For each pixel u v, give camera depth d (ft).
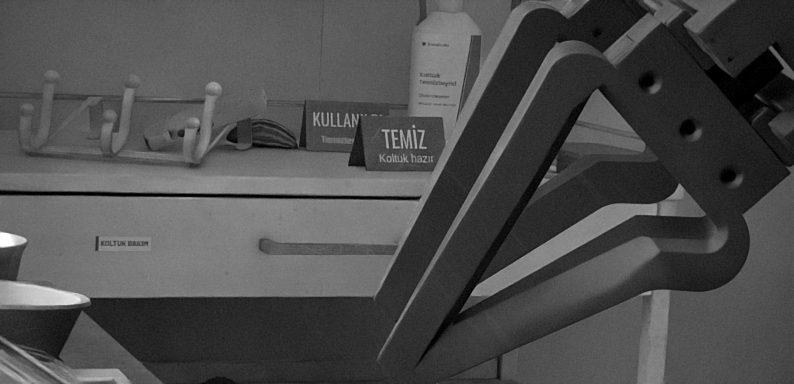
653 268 1.323
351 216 7.768
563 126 1.305
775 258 10.287
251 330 9.403
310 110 8.704
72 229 7.413
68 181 7.379
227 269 7.629
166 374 9.142
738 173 1.308
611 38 1.572
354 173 7.919
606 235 1.374
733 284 10.225
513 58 1.568
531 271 8.049
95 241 7.447
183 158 7.718
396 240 7.825
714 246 1.319
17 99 8.910
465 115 1.594
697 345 10.199
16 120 8.920
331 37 9.357
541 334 1.363
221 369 9.225
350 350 9.579
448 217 1.577
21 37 8.883
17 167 7.478
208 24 9.155
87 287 7.458
